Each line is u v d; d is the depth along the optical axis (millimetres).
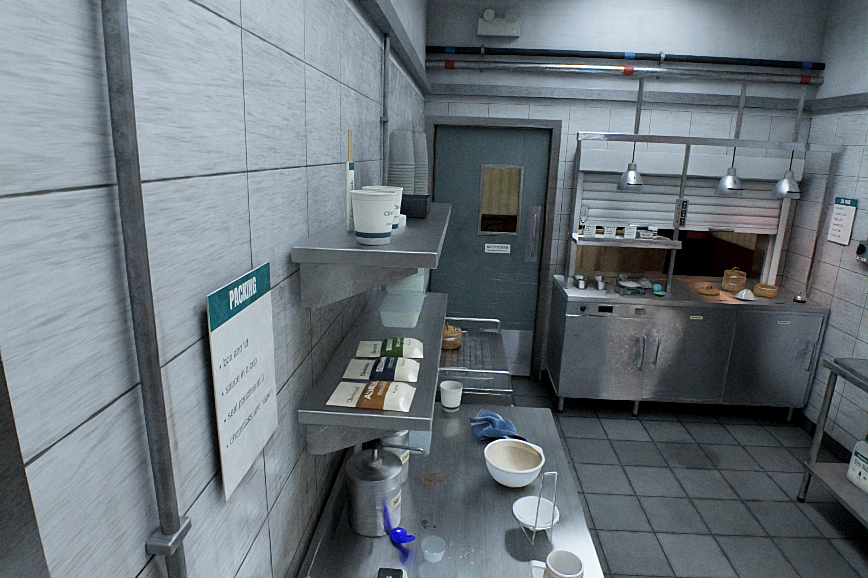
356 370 1219
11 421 361
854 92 3262
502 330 4314
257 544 866
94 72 432
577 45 3687
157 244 543
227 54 677
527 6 3643
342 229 1162
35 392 385
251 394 781
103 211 455
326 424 1030
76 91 412
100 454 463
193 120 602
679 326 3536
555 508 1349
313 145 1093
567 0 3616
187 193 598
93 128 436
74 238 421
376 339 1427
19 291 367
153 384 505
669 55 3611
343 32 1295
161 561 570
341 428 1087
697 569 2348
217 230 679
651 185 3847
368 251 936
